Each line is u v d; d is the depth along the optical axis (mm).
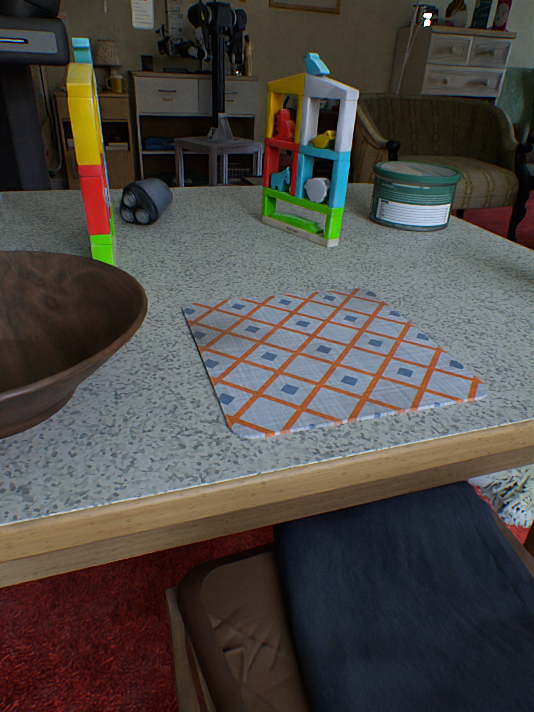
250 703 424
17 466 285
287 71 3988
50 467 285
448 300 519
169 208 785
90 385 358
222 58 3135
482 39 3846
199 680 475
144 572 1056
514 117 4518
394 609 494
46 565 346
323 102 4036
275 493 297
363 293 518
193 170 4107
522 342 445
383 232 724
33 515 255
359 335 437
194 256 600
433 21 4035
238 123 4036
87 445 303
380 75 4231
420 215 722
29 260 403
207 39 2949
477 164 3084
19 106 1250
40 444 302
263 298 496
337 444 314
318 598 494
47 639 927
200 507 283
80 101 431
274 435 319
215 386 359
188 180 3931
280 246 647
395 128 3340
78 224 691
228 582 521
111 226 524
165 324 444
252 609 497
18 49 962
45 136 2939
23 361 359
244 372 377
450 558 552
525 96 4506
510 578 536
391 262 613
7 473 280
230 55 3231
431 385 373
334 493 405
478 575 538
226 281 537
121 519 268
